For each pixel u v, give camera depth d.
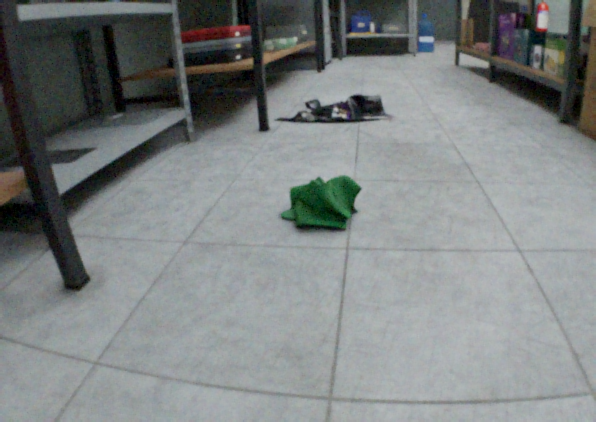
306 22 2.924
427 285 0.548
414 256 0.617
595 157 1.002
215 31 1.379
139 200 0.882
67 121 1.202
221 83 2.629
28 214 0.519
